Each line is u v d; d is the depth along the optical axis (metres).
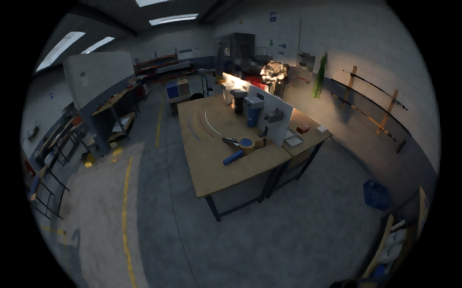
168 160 1.709
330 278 0.430
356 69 1.088
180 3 2.236
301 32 1.691
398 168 0.673
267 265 0.730
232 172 0.629
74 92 0.826
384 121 0.892
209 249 0.871
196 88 4.407
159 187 1.361
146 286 0.432
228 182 0.584
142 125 2.504
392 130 0.772
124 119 2.227
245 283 0.606
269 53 2.721
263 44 2.886
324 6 0.850
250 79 3.479
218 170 0.639
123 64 2.762
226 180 0.593
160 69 4.523
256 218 1.110
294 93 2.678
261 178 1.484
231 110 1.150
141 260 0.653
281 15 1.811
